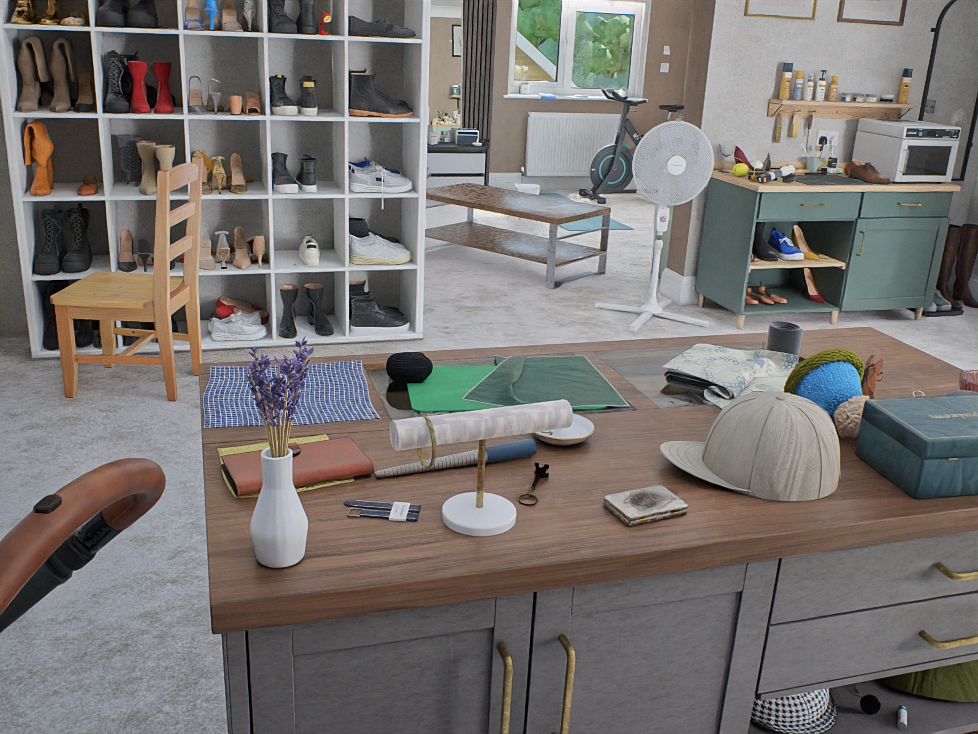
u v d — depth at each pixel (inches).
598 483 53.82
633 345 77.70
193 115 160.99
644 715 51.99
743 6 200.39
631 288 232.52
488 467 55.13
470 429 46.69
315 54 178.72
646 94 365.26
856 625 54.23
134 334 162.87
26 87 157.58
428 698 47.21
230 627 41.66
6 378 158.49
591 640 49.02
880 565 53.12
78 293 148.58
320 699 45.33
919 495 53.53
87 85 163.70
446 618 45.62
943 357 192.44
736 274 201.76
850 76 213.57
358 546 46.22
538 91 359.50
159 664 91.09
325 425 59.73
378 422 60.55
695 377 68.67
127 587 102.98
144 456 133.33
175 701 86.30
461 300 215.58
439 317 202.44
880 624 54.80
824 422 53.40
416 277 182.79
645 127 369.81
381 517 48.86
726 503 52.22
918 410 56.64
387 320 185.18
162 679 89.06
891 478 55.54
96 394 153.78
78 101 160.70
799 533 49.66
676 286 220.76
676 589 49.27
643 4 359.44
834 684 55.53
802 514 51.39
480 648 47.09
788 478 52.39
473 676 47.56
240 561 44.46
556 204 239.36
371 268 179.39
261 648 43.18
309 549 45.75
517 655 47.67
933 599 55.52
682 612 50.20
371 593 43.19
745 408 54.01
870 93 216.59
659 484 54.05
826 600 52.80
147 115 158.86
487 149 353.54
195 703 86.19
